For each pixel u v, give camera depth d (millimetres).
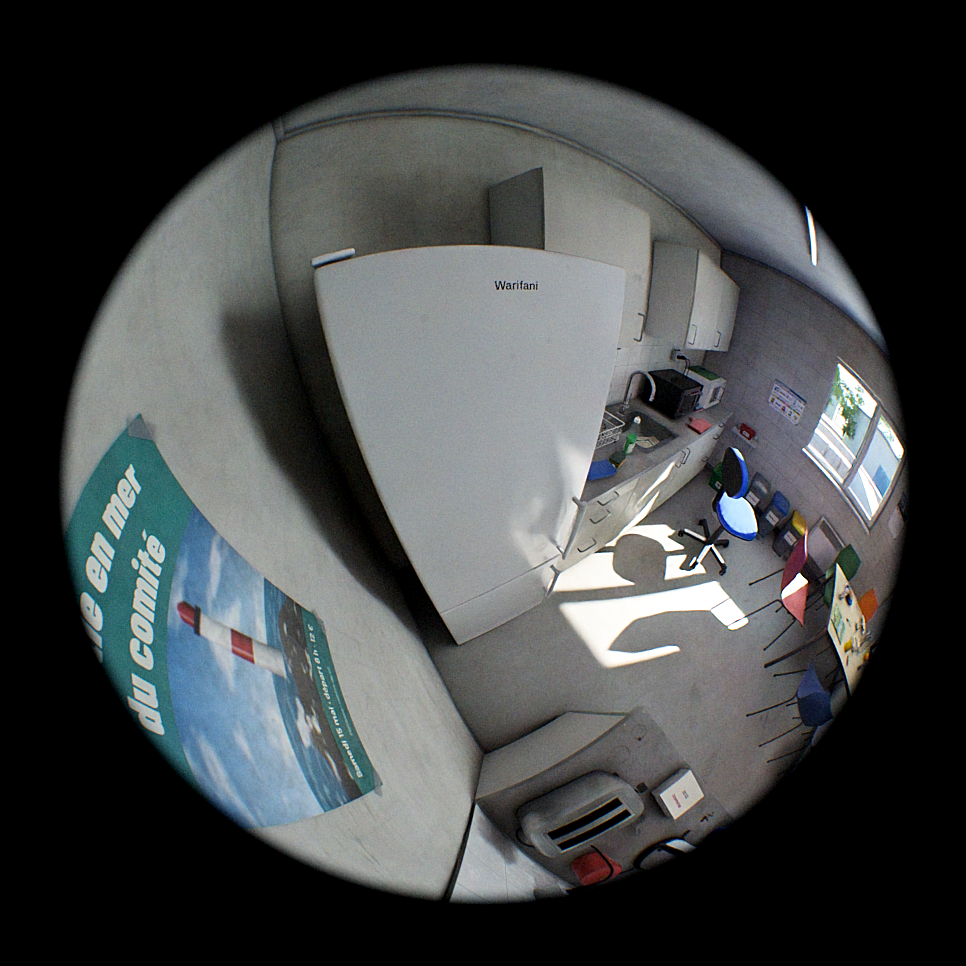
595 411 635
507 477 630
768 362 1341
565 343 461
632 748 388
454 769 431
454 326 353
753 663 926
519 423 541
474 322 362
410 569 1825
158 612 62
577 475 784
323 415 916
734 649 1084
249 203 158
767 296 972
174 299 87
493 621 1364
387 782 185
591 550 1679
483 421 495
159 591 72
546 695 1181
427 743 433
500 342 404
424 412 425
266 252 376
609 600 1594
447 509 601
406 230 606
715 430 1796
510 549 873
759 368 1472
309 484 608
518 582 1120
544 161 494
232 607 162
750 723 554
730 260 1104
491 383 449
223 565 176
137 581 51
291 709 154
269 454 397
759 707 613
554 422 588
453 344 372
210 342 198
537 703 1149
